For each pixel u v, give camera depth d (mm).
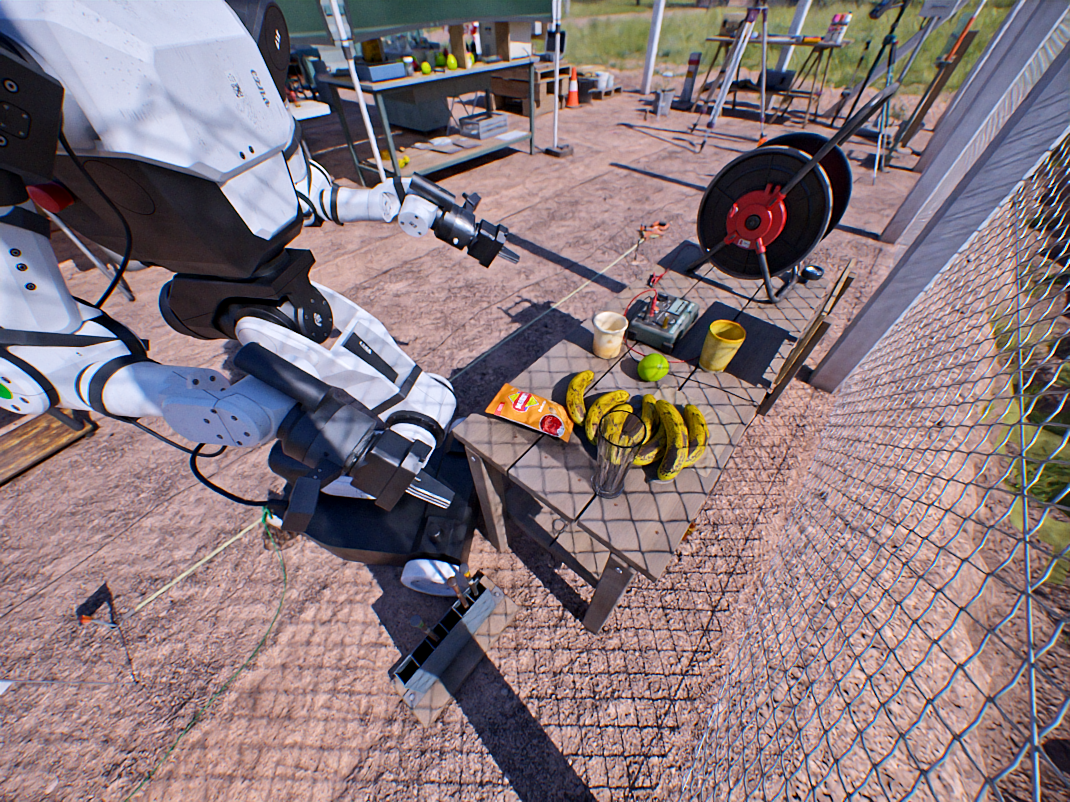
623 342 998
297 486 380
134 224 495
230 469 1475
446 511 1140
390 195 843
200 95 429
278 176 564
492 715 969
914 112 3334
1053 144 973
